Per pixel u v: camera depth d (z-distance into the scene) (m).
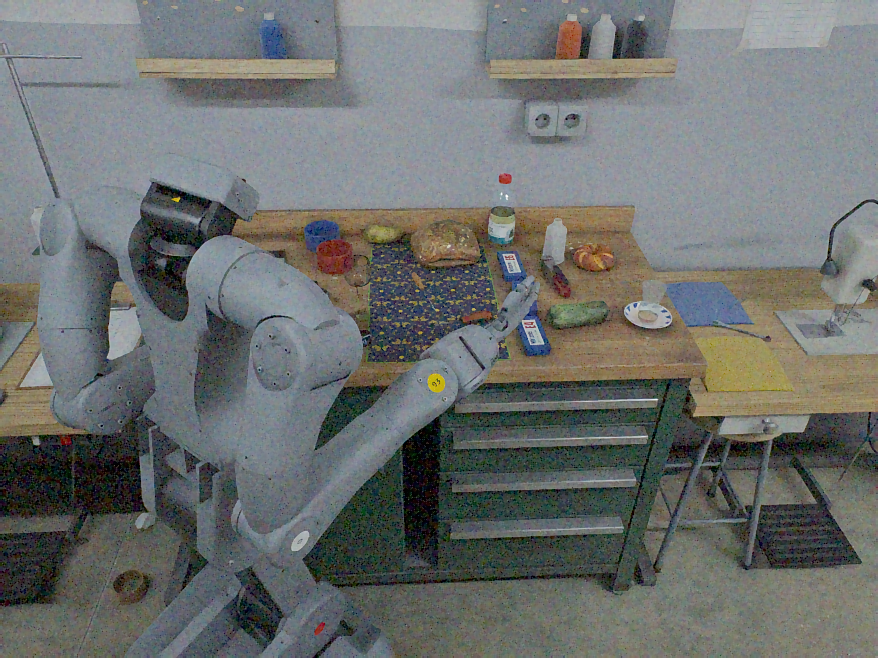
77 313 0.994
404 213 1.820
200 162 0.880
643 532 1.802
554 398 1.476
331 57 1.569
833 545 2.015
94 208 0.960
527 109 1.660
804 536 2.038
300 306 0.786
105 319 1.032
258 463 0.810
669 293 1.855
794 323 1.744
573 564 1.887
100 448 2.154
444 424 1.535
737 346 1.670
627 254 1.788
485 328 1.178
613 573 1.943
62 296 0.987
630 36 1.520
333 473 0.938
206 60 1.474
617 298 1.619
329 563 1.812
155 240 0.894
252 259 0.830
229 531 1.053
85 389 1.013
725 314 1.779
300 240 1.823
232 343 0.946
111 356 1.601
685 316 1.768
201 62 1.476
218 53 1.552
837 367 1.614
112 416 1.043
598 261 1.702
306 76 1.504
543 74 1.530
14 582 1.884
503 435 1.541
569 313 1.490
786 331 1.726
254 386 0.805
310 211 1.807
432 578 1.877
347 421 1.513
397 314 1.552
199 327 0.880
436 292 1.627
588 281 1.678
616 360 1.430
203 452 1.005
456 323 1.527
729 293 1.858
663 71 1.542
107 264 1.023
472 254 1.702
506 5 1.526
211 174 0.868
